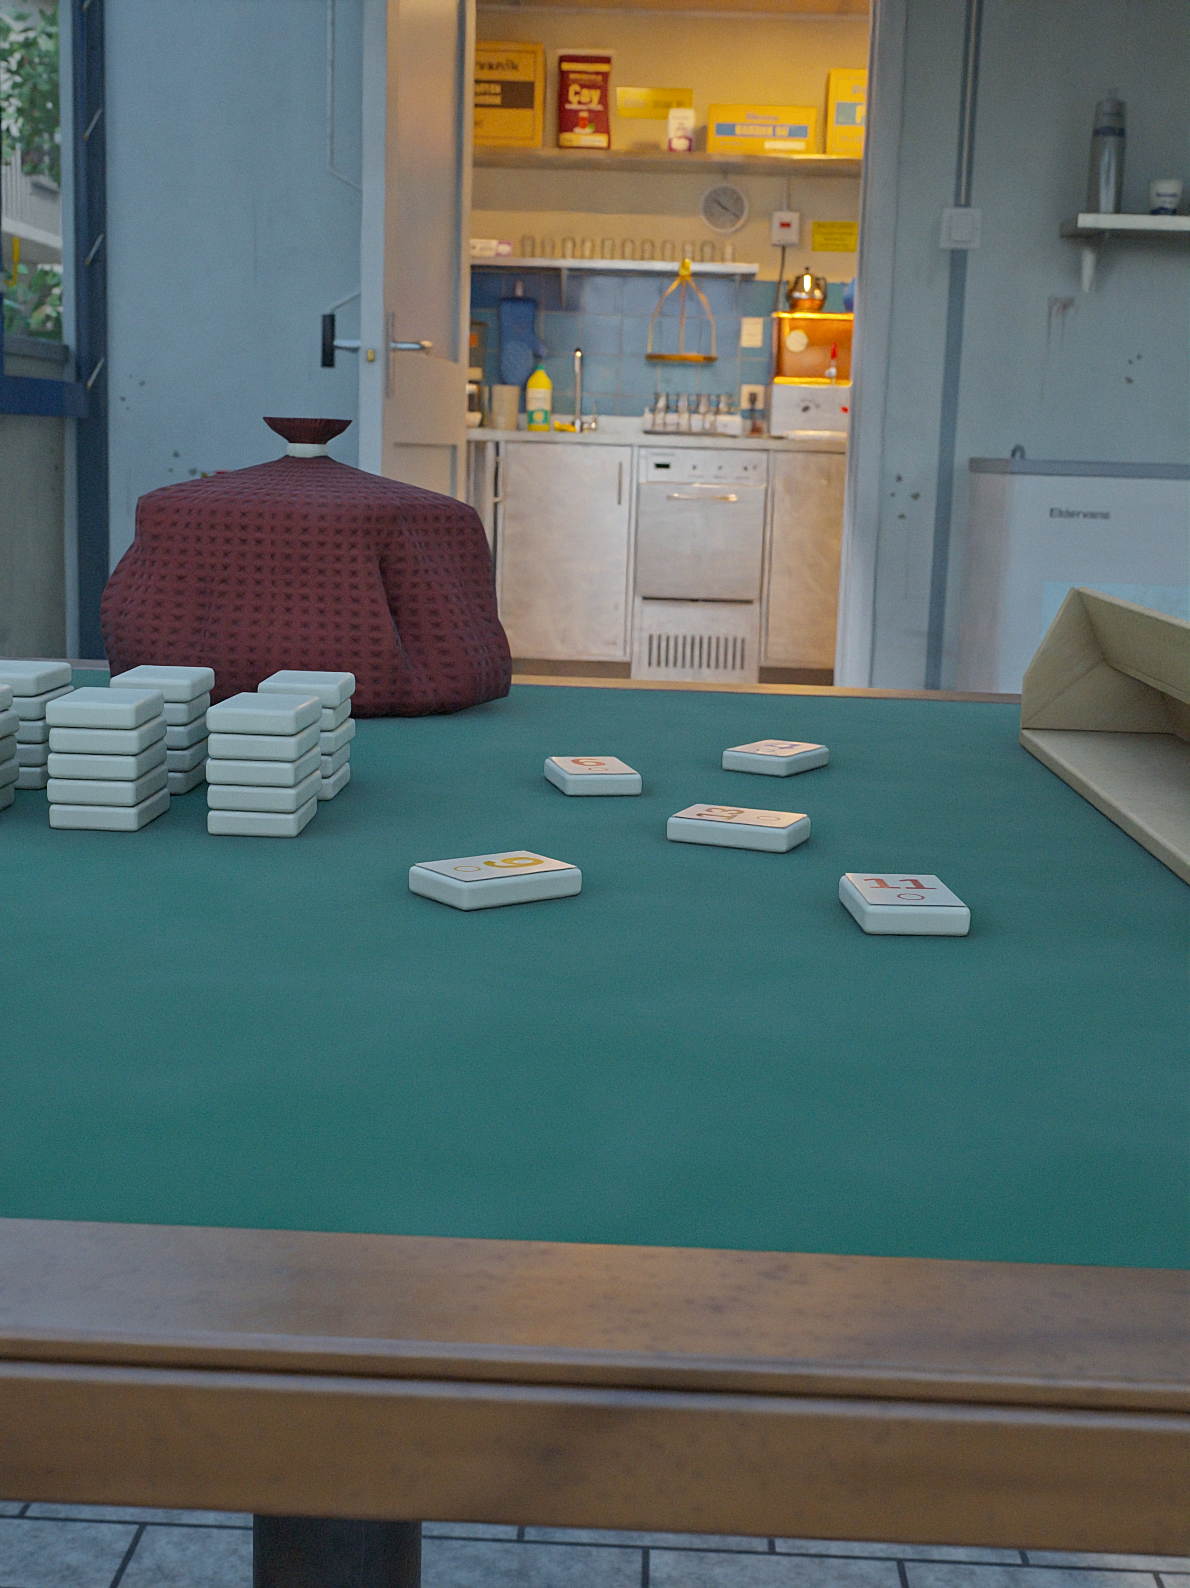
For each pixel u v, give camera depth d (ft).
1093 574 12.565
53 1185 1.071
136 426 14.485
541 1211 1.057
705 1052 1.345
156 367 14.408
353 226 14.193
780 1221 1.054
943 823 2.216
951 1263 0.998
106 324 14.327
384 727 2.811
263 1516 2.266
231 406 14.438
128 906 1.704
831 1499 0.893
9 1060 1.279
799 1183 1.110
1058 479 12.472
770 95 24.285
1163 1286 0.979
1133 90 13.863
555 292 24.743
